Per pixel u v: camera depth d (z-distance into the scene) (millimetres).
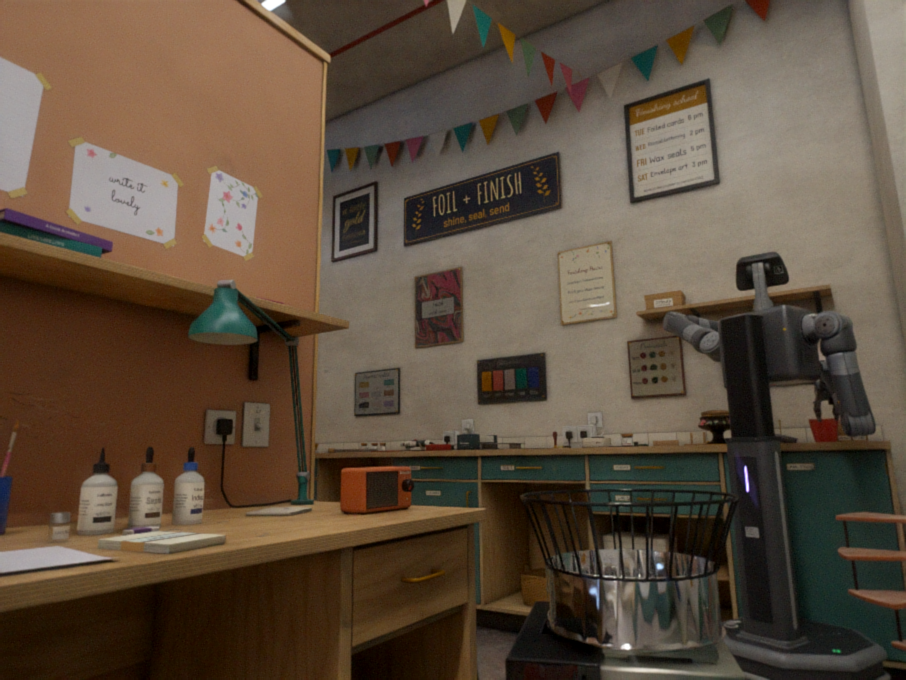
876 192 2841
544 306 3723
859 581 2218
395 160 4621
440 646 1359
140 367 1354
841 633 2009
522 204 3902
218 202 1582
